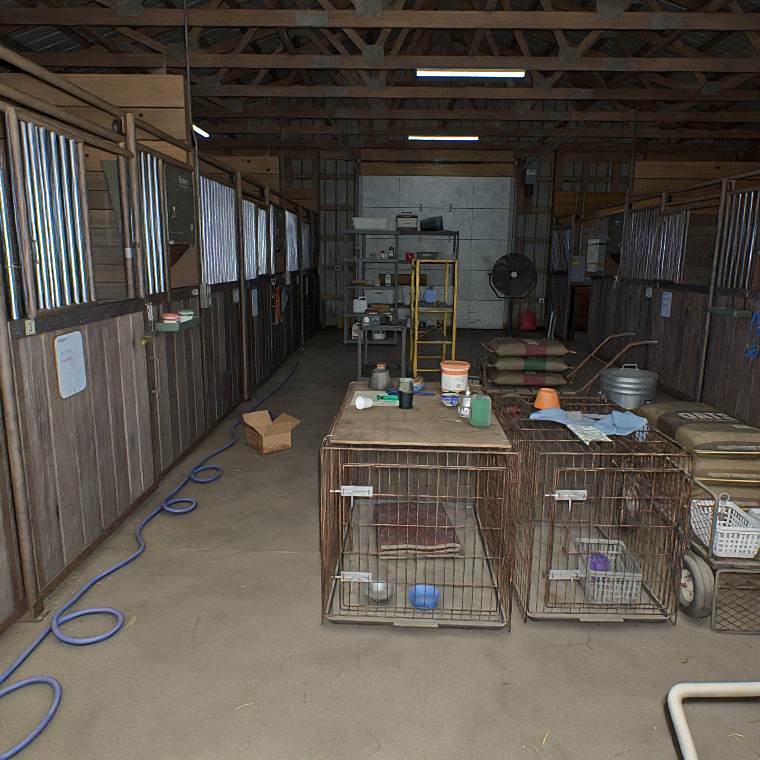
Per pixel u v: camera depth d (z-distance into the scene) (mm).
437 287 11123
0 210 2197
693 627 2408
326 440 2303
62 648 2229
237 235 5688
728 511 2492
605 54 9792
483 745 1813
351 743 1814
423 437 2312
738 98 7637
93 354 2856
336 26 5329
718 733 1871
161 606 2502
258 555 2934
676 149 11213
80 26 5779
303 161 11711
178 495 3645
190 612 2463
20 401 2294
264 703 1970
